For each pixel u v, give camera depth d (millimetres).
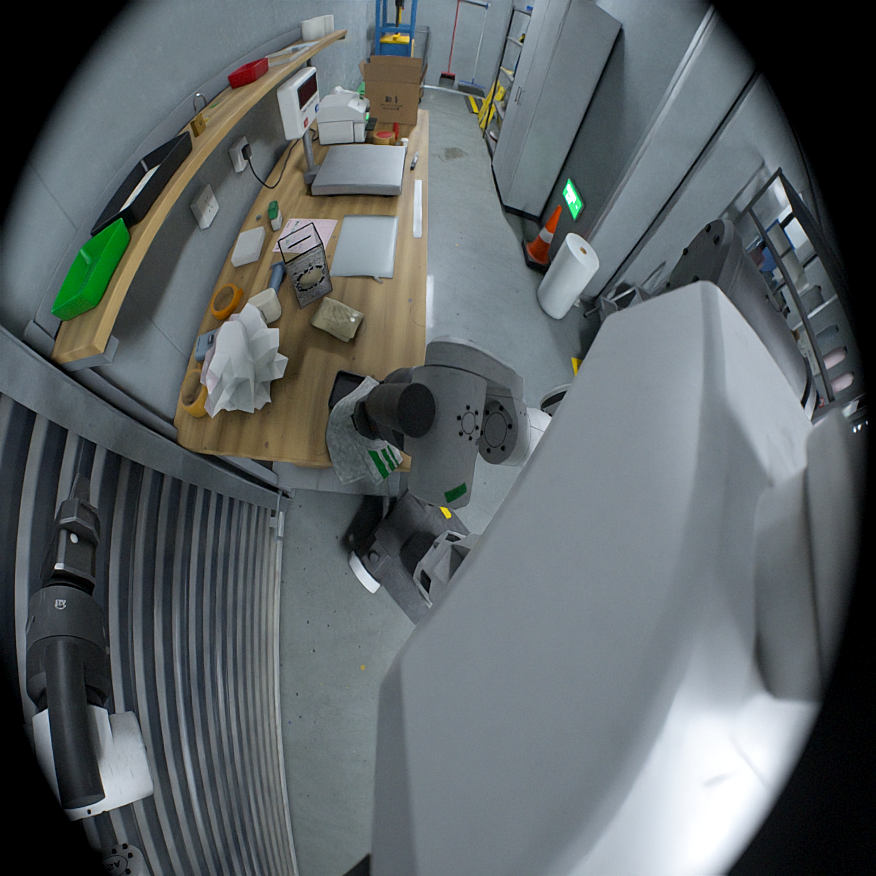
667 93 471
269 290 571
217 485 699
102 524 271
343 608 1232
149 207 209
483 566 70
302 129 549
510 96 1582
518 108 1481
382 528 1166
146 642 347
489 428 299
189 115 301
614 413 70
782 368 63
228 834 390
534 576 58
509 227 2060
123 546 324
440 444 216
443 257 1848
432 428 219
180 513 543
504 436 280
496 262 1905
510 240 2008
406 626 1243
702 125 460
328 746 1028
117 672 240
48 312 122
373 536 1152
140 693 289
